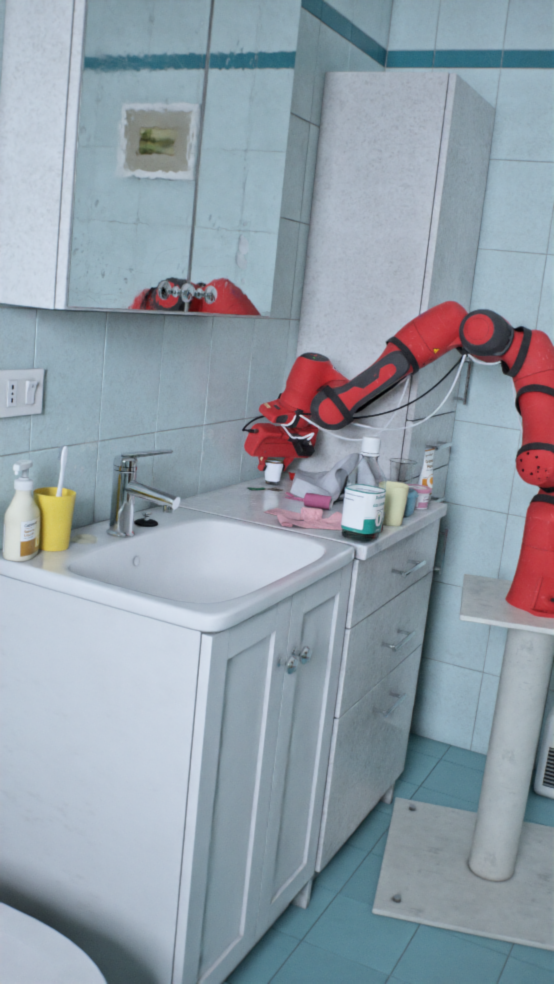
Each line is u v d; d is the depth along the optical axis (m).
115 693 1.516
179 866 1.509
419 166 2.354
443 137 2.319
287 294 2.466
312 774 1.957
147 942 1.563
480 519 2.837
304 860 2.004
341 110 2.422
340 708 1.993
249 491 2.316
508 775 2.193
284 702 1.724
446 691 2.962
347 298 2.488
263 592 1.553
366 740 2.205
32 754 1.616
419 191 2.363
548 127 2.592
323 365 2.280
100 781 1.557
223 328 2.202
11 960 1.344
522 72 2.601
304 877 2.011
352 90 2.401
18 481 1.570
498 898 2.182
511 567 2.815
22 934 1.342
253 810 1.702
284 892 1.914
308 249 2.517
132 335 1.885
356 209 2.442
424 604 2.444
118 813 1.550
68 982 1.258
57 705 1.575
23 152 1.444
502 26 2.606
